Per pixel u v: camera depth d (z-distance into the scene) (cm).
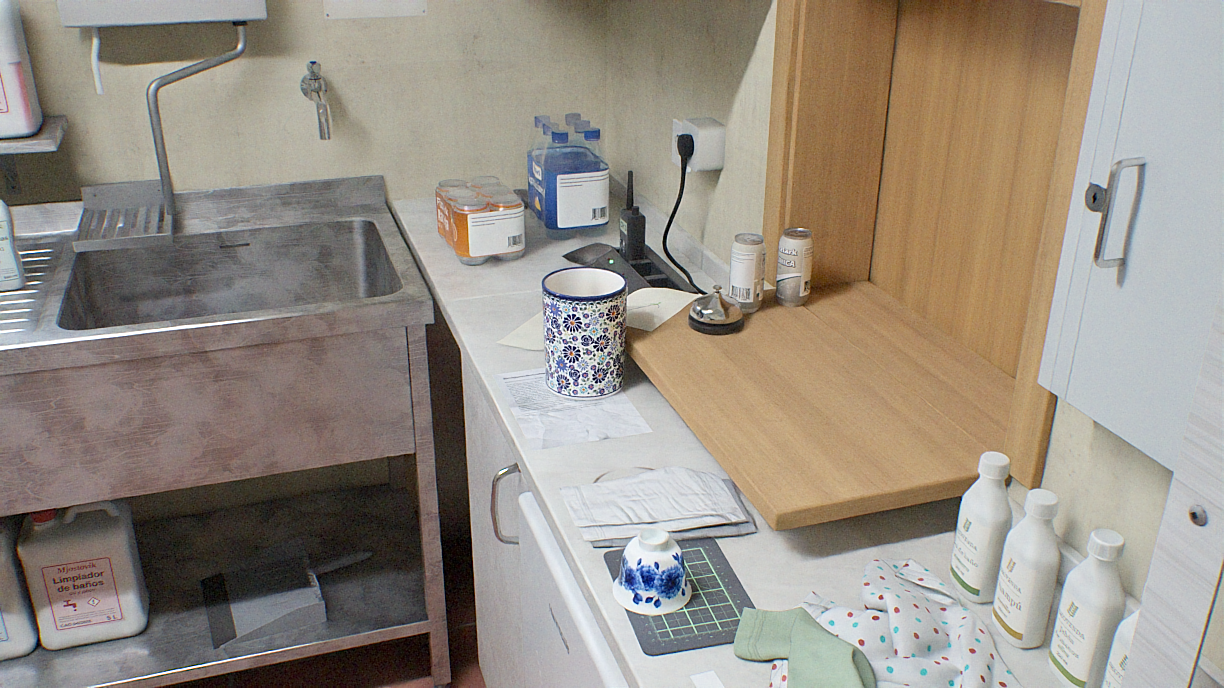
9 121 198.1
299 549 241.4
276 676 236.9
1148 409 96.4
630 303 183.9
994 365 153.3
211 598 228.4
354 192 240.5
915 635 107.3
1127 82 93.9
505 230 206.6
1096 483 114.9
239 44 215.3
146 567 238.4
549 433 149.5
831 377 149.4
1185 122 88.7
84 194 222.6
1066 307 104.6
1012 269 147.8
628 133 240.7
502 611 189.6
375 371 195.9
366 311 190.3
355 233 235.1
